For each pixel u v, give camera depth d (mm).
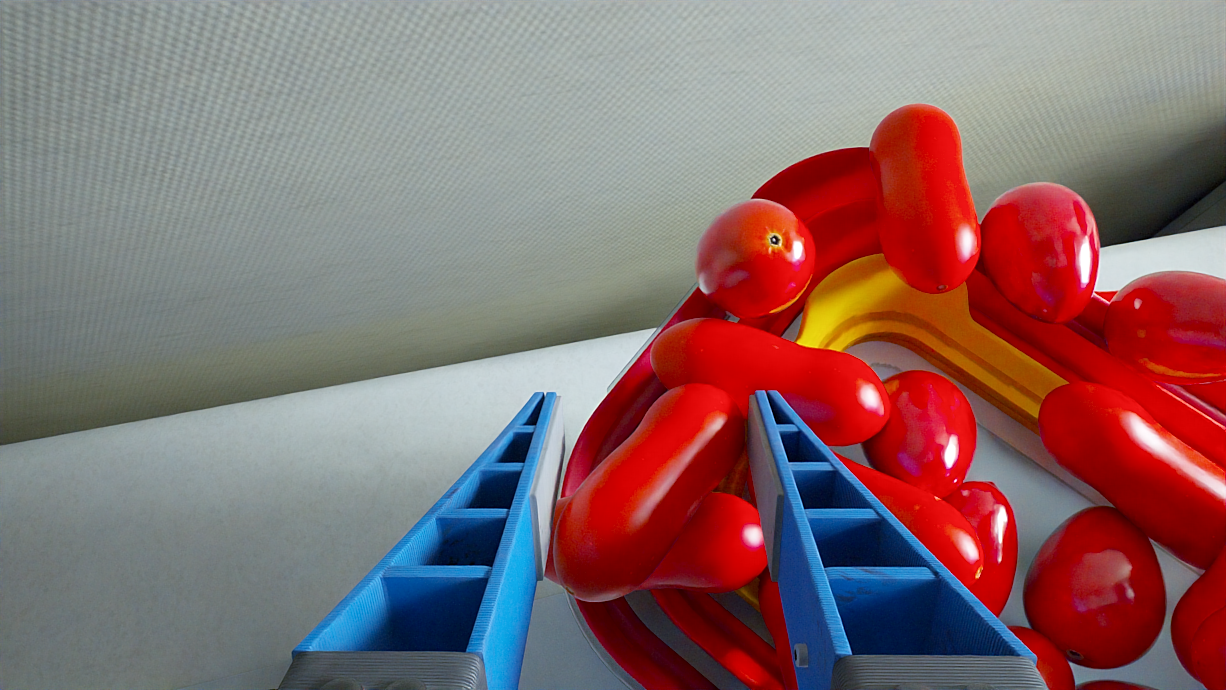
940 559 123
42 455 363
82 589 341
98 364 483
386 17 268
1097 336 171
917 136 154
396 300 475
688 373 145
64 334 439
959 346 166
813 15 306
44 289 391
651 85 328
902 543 95
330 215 376
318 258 411
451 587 90
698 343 145
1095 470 140
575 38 294
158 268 392
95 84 273
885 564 99
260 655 330
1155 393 160
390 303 477
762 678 145
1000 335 169
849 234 170
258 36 266
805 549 93
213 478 357
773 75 337
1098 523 144
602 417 165
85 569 344
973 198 488
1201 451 160
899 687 72
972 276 170
